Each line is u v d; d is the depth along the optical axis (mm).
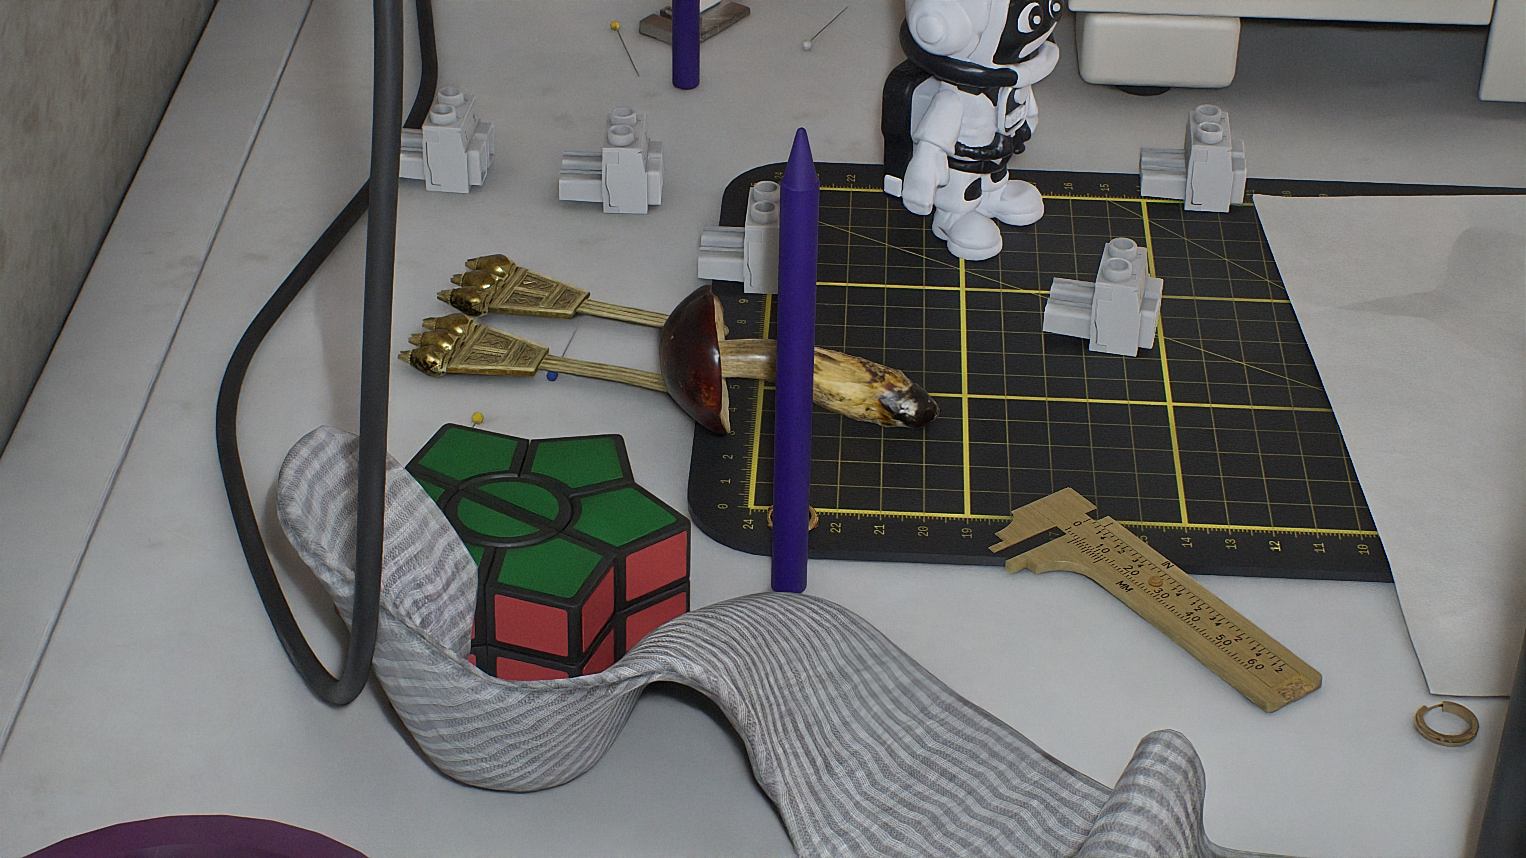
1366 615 621
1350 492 653
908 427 669
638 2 870
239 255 740
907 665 595
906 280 729
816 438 668
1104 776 575
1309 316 715
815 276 578
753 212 711
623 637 593
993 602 622
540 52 840
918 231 750
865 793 562
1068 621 617
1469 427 675
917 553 631
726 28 856
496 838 557
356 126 800
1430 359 700
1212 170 753
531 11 863
